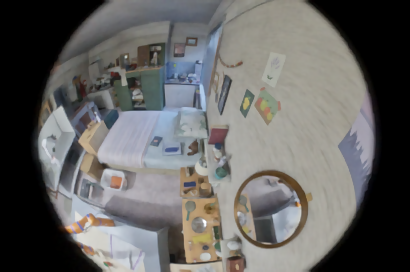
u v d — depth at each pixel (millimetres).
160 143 1511
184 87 2698
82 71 1206
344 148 74
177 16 1120
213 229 702
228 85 765
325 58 75
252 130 488
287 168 261
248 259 255
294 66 200
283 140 291
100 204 900
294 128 244
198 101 2549
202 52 2429
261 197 350
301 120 216
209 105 1627
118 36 1281
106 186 1130
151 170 1533
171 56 2400
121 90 2146
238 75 619
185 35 1949
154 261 330
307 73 160
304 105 199
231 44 677
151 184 1553
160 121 1850
